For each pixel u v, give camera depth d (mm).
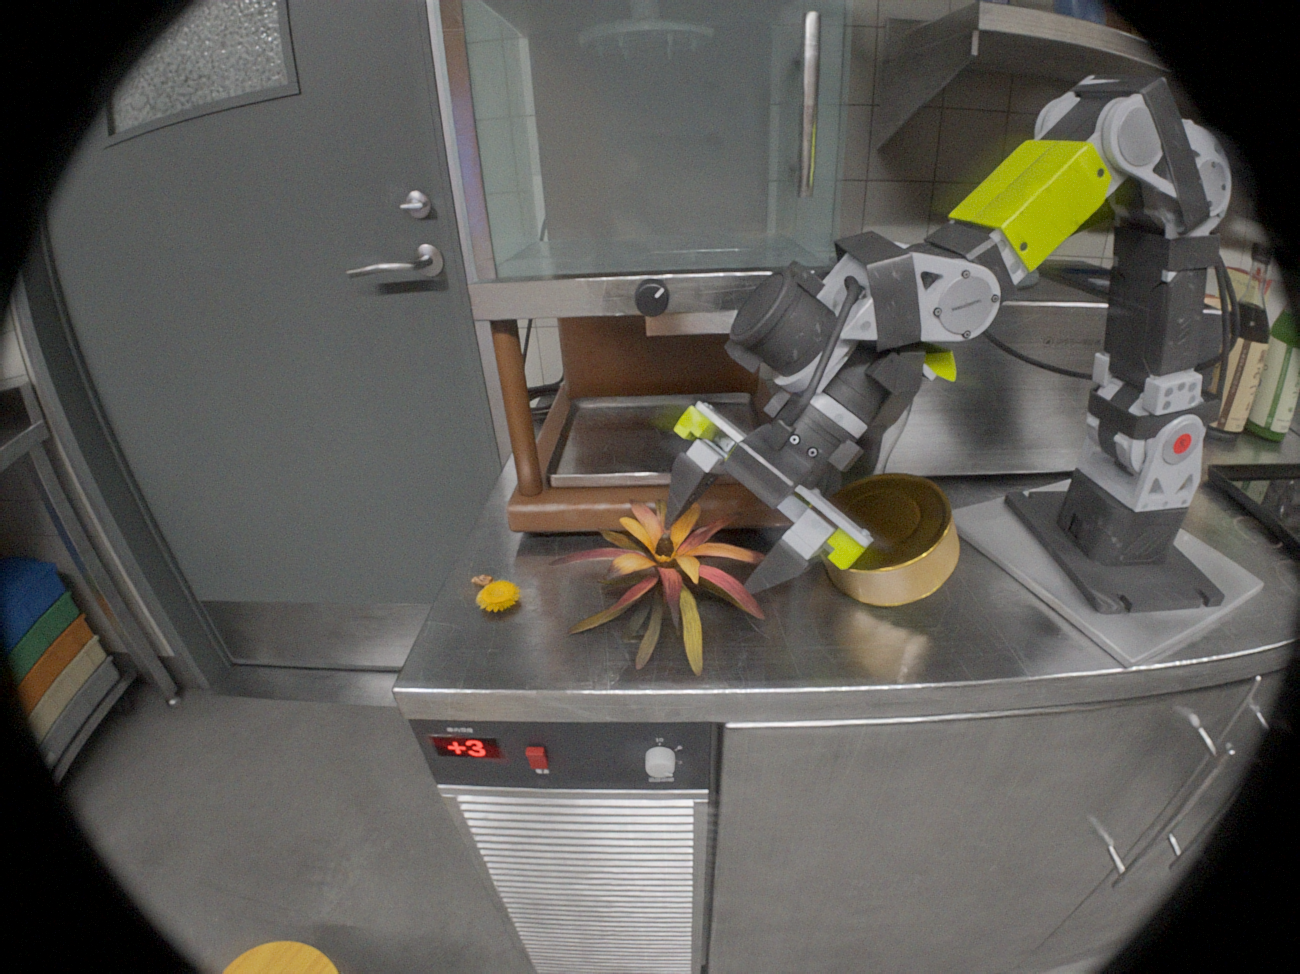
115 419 1108
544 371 946
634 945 659
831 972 687
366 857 1037
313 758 1233
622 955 674
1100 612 428
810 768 444
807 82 335
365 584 1309
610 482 561
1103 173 309
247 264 949
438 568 1278
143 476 1179
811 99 339
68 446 1041
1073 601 443
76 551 1090
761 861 523
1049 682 392
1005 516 554
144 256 937
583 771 463
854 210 809
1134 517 437
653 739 439
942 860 525
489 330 915
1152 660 393
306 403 1083
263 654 1448
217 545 1269
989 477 641
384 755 1244
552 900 594
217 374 1055
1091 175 310
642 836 517
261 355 1034
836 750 432
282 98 815
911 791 461
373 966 863
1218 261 334
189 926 874
